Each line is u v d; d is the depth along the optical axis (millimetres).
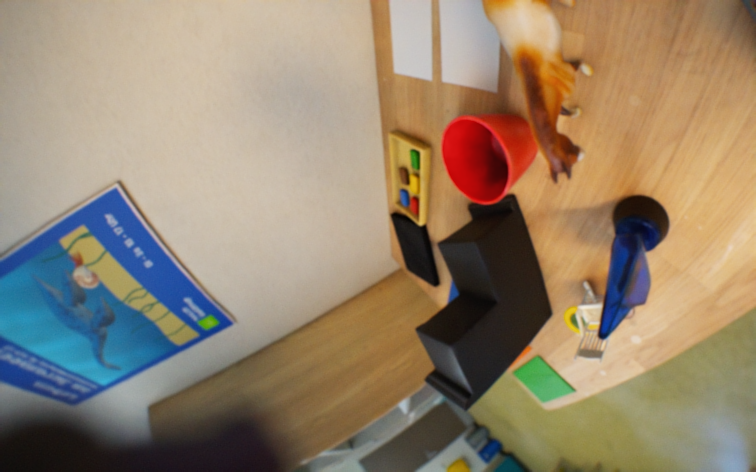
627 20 140
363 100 538
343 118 535
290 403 650
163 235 418
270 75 398
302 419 615
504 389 2438
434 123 445
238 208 499
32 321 262
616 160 215
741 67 82
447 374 346
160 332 500
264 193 520
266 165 490
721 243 136
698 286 164
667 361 797
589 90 208
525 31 145
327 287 816
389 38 424
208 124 379
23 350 256
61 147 227
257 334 737
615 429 1182
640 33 137
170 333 521
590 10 163
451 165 335
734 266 127
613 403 1169
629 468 1094
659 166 175
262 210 538
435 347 333
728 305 135
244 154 449
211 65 329
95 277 341
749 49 72
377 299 915
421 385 678
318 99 478
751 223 107
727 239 130
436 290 743
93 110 242
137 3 208
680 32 108
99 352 398
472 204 444
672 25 111
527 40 148
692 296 172
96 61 212
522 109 291
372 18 429
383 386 685
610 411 1203
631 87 169
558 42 144
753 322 427
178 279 475
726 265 134
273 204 547
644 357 242
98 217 309
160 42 260
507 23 150
